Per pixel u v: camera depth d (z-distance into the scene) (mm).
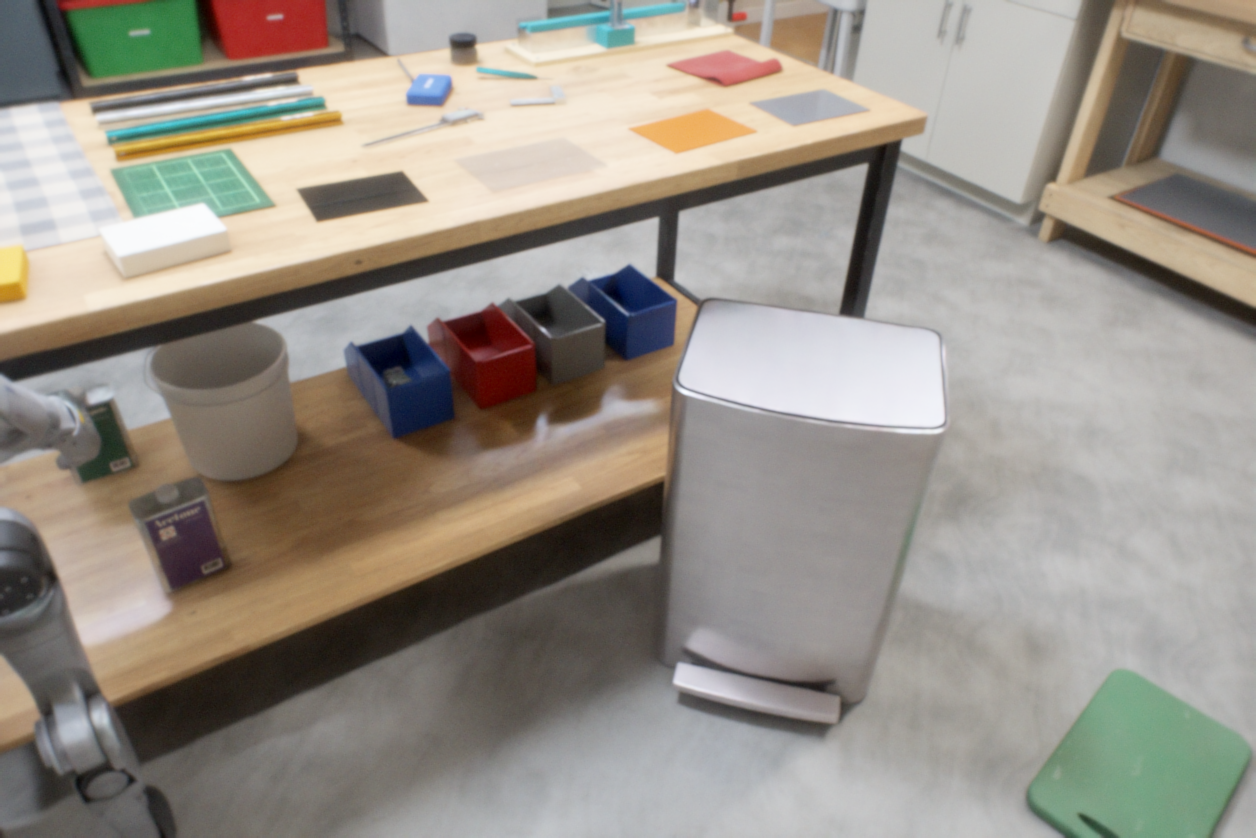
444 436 1960
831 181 3650
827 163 1669
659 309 2168
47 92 3927
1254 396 2558
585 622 1855
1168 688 1771
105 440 1782
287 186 1360
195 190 1330
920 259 3146
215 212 1275
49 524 1719
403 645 1796
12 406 863
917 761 1630
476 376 1989
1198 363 2683
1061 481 2245
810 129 1613
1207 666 1815
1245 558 2055
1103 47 2889
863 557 1484
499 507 1792
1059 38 2965
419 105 1644
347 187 1363
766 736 1661
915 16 3397
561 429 1991
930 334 1533
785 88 1785
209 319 1193
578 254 3099
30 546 1048
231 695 1694
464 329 2241
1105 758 1615
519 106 1660
